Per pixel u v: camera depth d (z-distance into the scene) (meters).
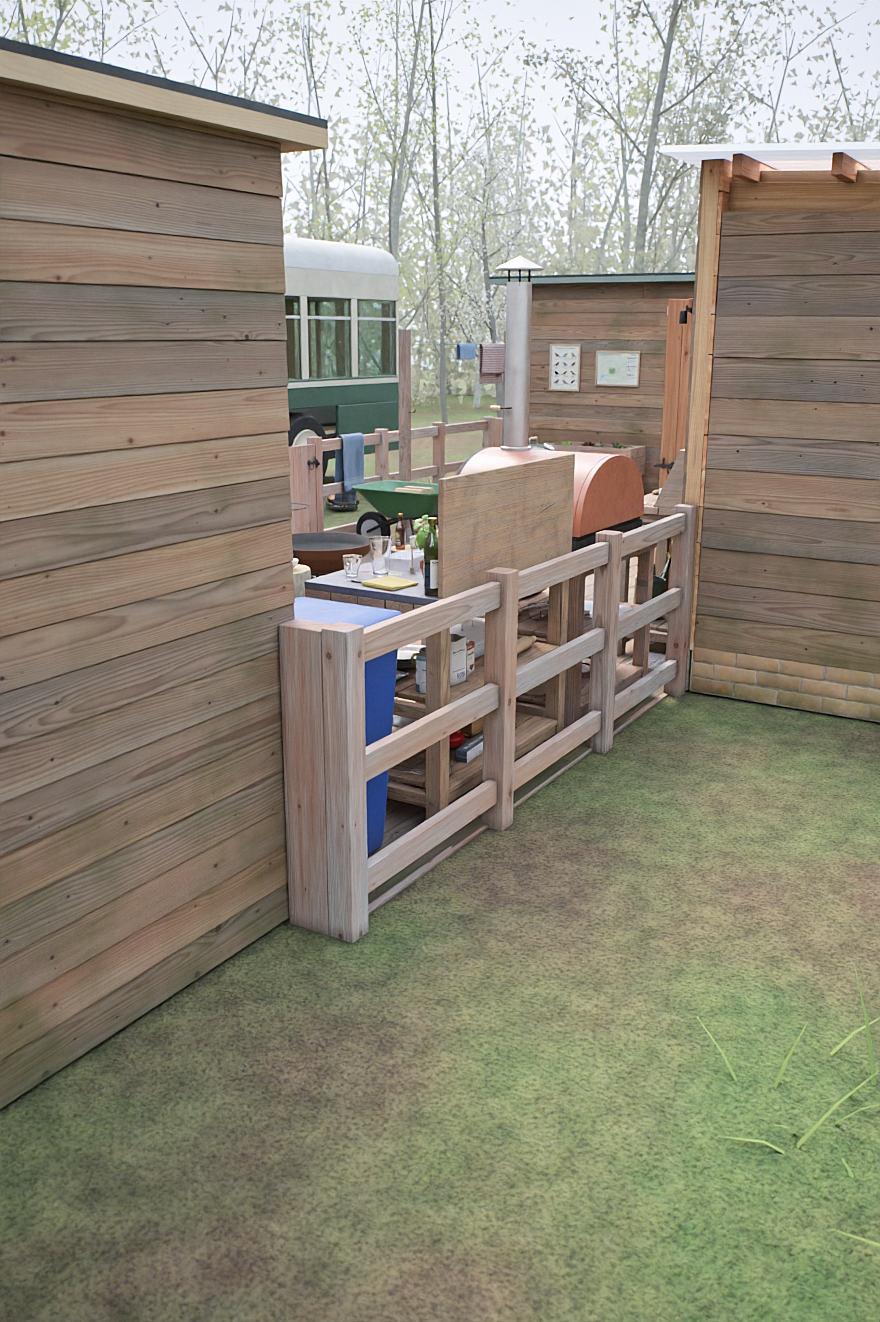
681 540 5.711
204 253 2.888
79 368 2.602
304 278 12.523
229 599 3.167
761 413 5.451
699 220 5.384
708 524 5.716
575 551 4.651
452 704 3.935
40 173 2.433
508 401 5.458
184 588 3.004
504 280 11.268
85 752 2.791
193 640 3.067
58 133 2.454
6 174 2.361
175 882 3.148
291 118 3.010
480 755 4.600
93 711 2.790
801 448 5.392
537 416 11.589
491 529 4.227
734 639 5.784
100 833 2.875
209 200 2.877
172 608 2.980
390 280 13.925
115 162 2.597
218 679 3.180
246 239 3.010
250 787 3.375
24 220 2.415
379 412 14.141
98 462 2.696
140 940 3.059
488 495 4.169
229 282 2.978
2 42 2.241
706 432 5.608
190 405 2.927
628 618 5.190
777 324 5.315
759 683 5.769
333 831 3.437
